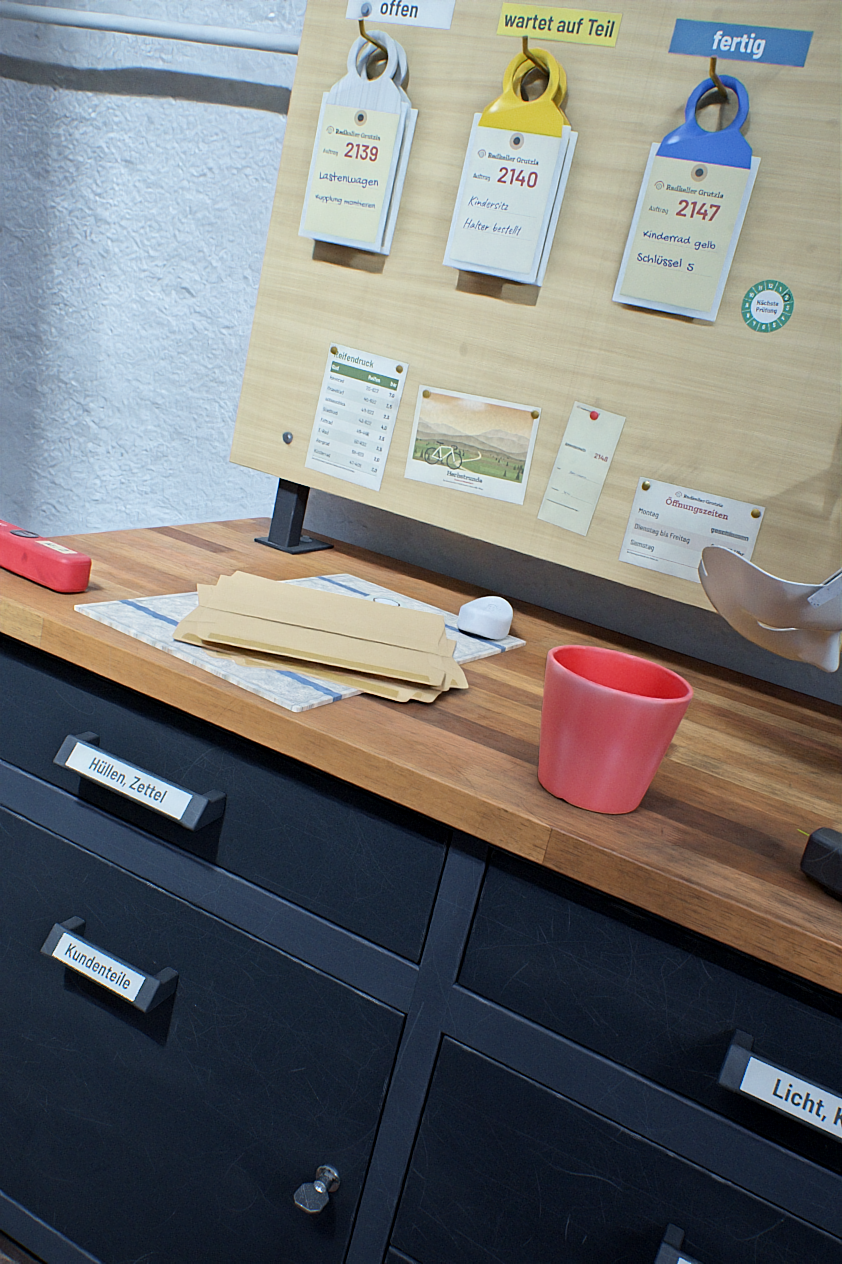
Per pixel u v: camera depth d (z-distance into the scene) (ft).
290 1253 2.964
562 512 3.694
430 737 2.674
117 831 3.013
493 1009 2.557
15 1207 3.457
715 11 3.249
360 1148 2.800
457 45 3.617
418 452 3.902
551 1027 2.498
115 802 3.003
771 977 2.249
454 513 3.878
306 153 3.926
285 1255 2.973
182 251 4.929
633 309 3.488
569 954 2.449
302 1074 2.850
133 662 2.781
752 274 3.313
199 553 3.948
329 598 3.421
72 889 3.130
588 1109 2.493
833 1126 2.112
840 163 3.160
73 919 3.111
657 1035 2.383
